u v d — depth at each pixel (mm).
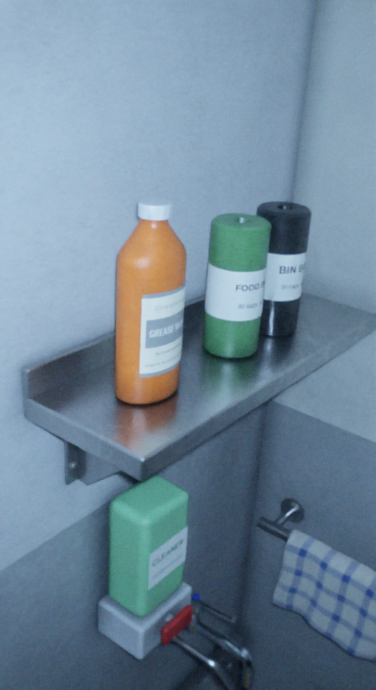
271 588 1585
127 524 1055
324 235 1235
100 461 964
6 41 705
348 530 1400
